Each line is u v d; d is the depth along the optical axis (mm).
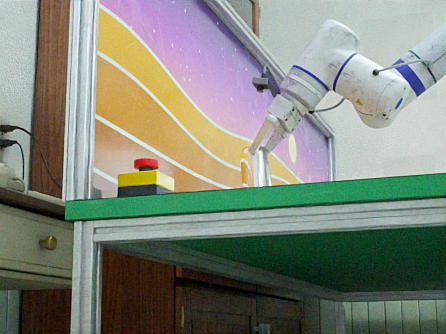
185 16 1685
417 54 1810
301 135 2607
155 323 1849
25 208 1467
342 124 3152
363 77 1684
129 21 1418
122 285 1899
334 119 3168
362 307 2979
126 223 1131
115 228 1143
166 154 1530
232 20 1911
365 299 2821
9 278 1430
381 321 2944
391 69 1829
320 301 3039
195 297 1922
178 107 1608
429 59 1797
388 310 2944
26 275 1457
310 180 2680
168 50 1581
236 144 1948
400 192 998
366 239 1389
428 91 3060
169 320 1839
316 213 1039
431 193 984
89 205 1146
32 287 1657
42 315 1957
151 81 1490
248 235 1088
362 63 1699
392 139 3071
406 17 3152
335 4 3269
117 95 1350
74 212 1152
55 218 1558
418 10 3141
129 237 1124
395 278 2238
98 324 1140
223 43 1913
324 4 3285
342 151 3130
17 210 1436
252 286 2349
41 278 1503
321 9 3285
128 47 1406
